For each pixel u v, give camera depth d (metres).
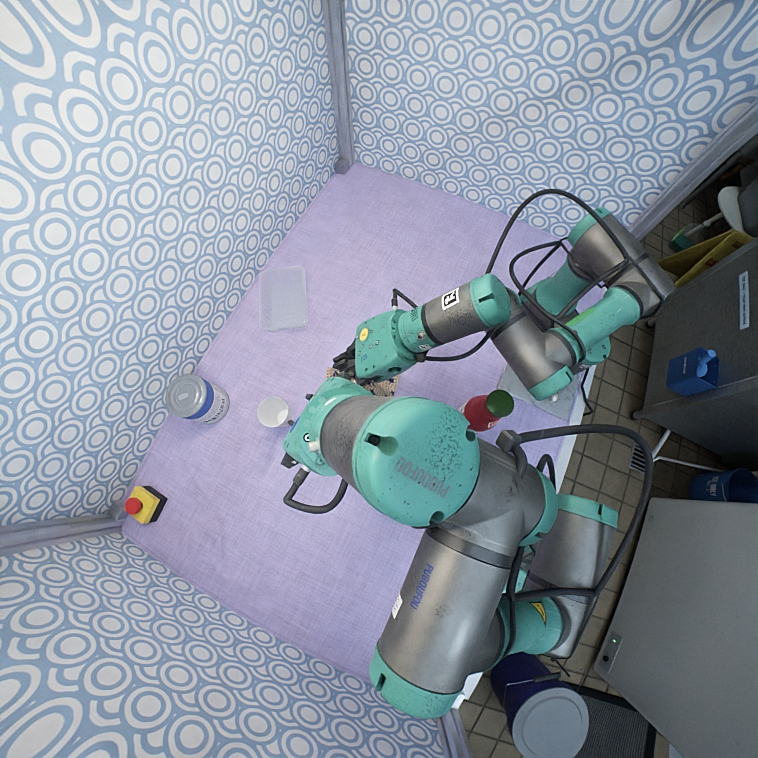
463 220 0.930
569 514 0.308
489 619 0.169
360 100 0.778
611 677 1.063
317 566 0.670
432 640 0.160
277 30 0.487
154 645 0.422
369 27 0.580
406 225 0.922
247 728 0.359
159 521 0.690
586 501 0.304
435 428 0.139
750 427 1.027
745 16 0.369
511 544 0.178
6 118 0.254
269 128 0.632
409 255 0.891
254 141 0.614
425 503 0.136
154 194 0.470
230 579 0.658
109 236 0.430
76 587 0.431
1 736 0.247
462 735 0.471
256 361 0.802
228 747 0.317
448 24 0.520
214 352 0.809
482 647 0.169
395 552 0.680
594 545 0.284
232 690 0.418
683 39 0.398
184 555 0.670
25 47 0.250
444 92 0.671
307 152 0.803
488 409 0.562
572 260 0.465
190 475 0.722
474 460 0.148
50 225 0.335
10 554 0.400
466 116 0.707
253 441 0.746
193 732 0.314
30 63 0.254
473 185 0.895
